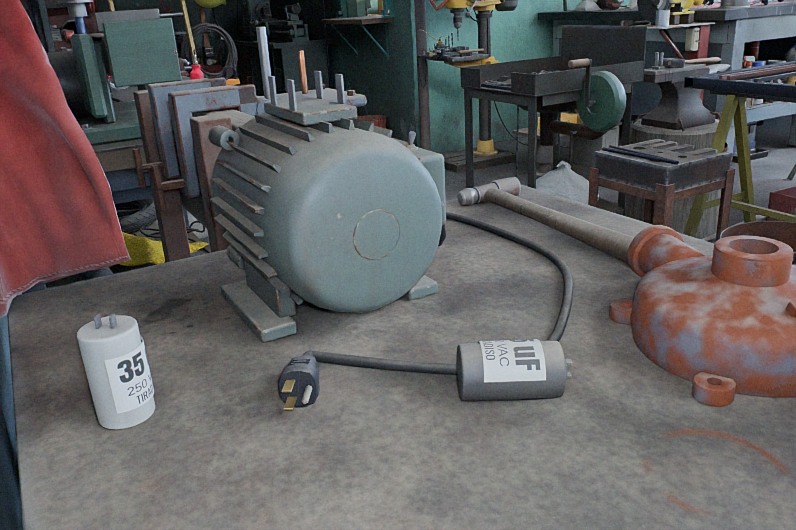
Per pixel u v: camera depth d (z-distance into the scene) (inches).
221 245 33.11
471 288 25.47
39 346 22.97
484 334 22.00
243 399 19.17
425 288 24.81
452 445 16.69
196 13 277.79
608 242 27.14
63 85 50.40
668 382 18.75
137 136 49.99
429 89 196.95
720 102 165.63
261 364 20.98
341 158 19.79
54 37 235.68
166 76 48.48
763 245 19.88
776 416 17.02
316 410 18.45
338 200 19.88
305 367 18.46
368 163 20.10
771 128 211.89
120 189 48.99
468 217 32.45
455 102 202.55
